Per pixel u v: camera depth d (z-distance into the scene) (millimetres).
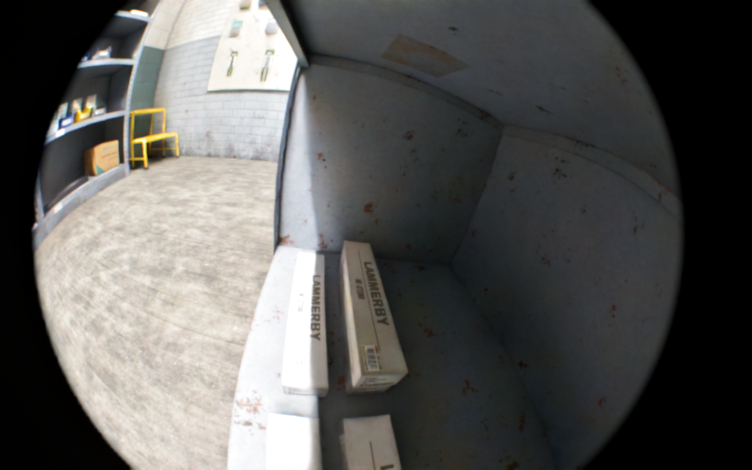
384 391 203
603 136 96
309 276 320
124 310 207
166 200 642
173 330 251
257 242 583
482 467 91
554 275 221
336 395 192
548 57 69
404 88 306
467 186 418
